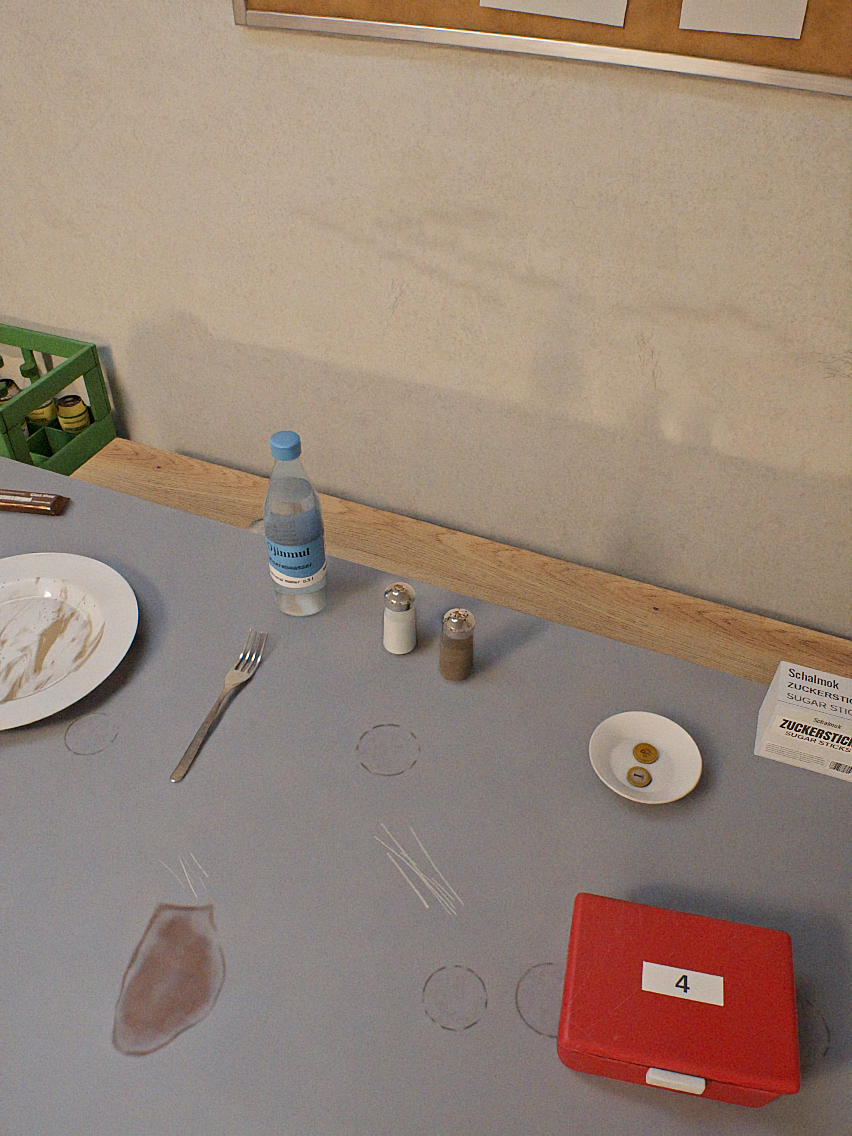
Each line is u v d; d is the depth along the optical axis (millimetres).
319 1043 660
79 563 1027
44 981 687
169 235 1617
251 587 1037
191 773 841
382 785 836
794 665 854
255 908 741
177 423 1925
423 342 1551
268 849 783
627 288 1346
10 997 676
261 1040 660
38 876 755
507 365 1514
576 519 1664
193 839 788
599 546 1683
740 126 1144
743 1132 616
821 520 1463
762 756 868
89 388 1830
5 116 1587
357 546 1541
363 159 1379
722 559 1591
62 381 1746
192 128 1459
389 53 1260
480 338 1502
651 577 1681
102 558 1070
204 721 878
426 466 1727
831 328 1262
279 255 1553
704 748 876
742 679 946
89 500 1155
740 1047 601
